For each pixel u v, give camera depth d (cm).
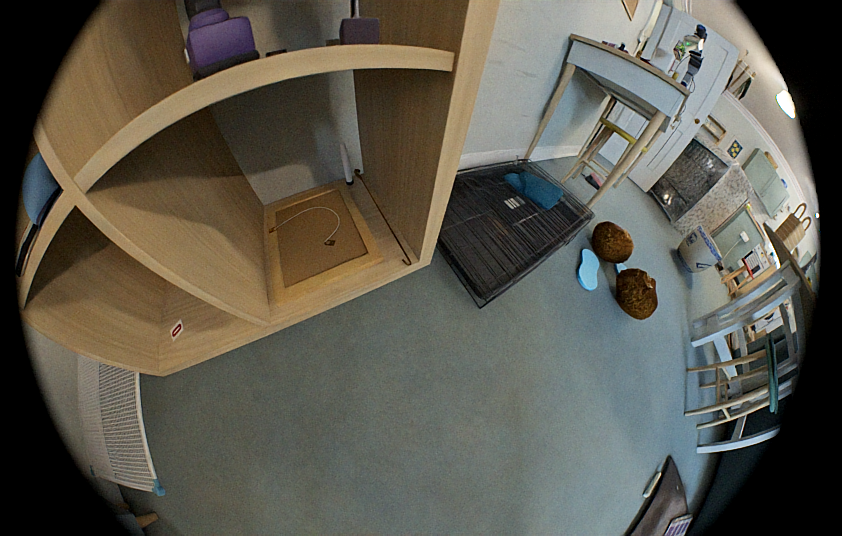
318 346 39.6
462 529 17.9
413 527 18.3
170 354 20.2
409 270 41.1
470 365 40.6
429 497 23.0
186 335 23.6
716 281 74.0
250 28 7.3
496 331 45.9
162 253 10.5
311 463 24.6
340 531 15.8
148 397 17.9
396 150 29.6
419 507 21.5
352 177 55.6
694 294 59.7
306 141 43.4
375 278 37.2
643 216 99.4
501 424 32.8
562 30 40.3
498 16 33.6
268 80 7.8
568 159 126.7
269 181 45.4
